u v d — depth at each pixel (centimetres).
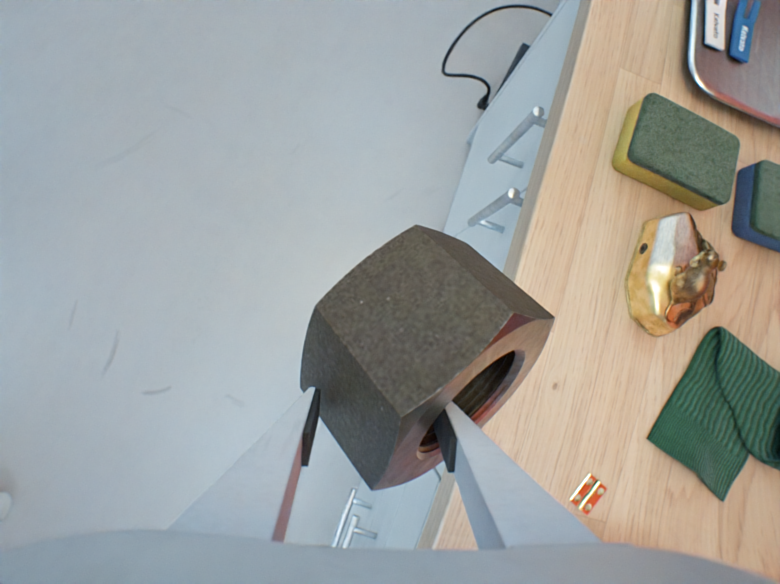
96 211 123.8
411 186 133.1
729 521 34.7
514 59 143.5
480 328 13.9
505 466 11.4
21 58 131.2
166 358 117.4
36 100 128.9
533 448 34.7
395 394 13.3
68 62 132.2
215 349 119.0
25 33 133.1
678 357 37.2
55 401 112.1
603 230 39.0
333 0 144.0
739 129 42.5
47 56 132.1
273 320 121.8
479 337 13.8
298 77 137.3
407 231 16.5
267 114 134.0
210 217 126.2
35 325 115.7
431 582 5.6
